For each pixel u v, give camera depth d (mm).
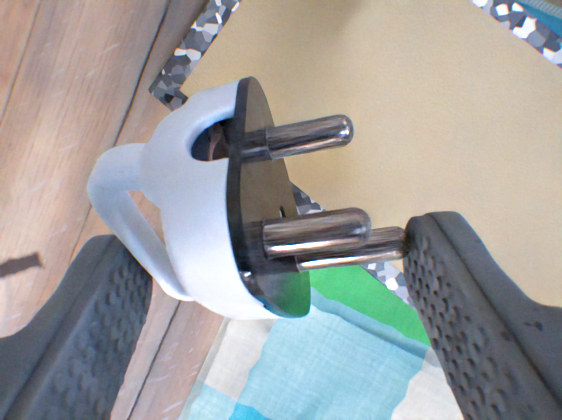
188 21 171
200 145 78
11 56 185
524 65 132
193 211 55
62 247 191
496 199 138
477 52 134
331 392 176
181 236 55
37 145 188
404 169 142
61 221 190
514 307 61
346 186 146
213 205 55
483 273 69
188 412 189
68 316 69
